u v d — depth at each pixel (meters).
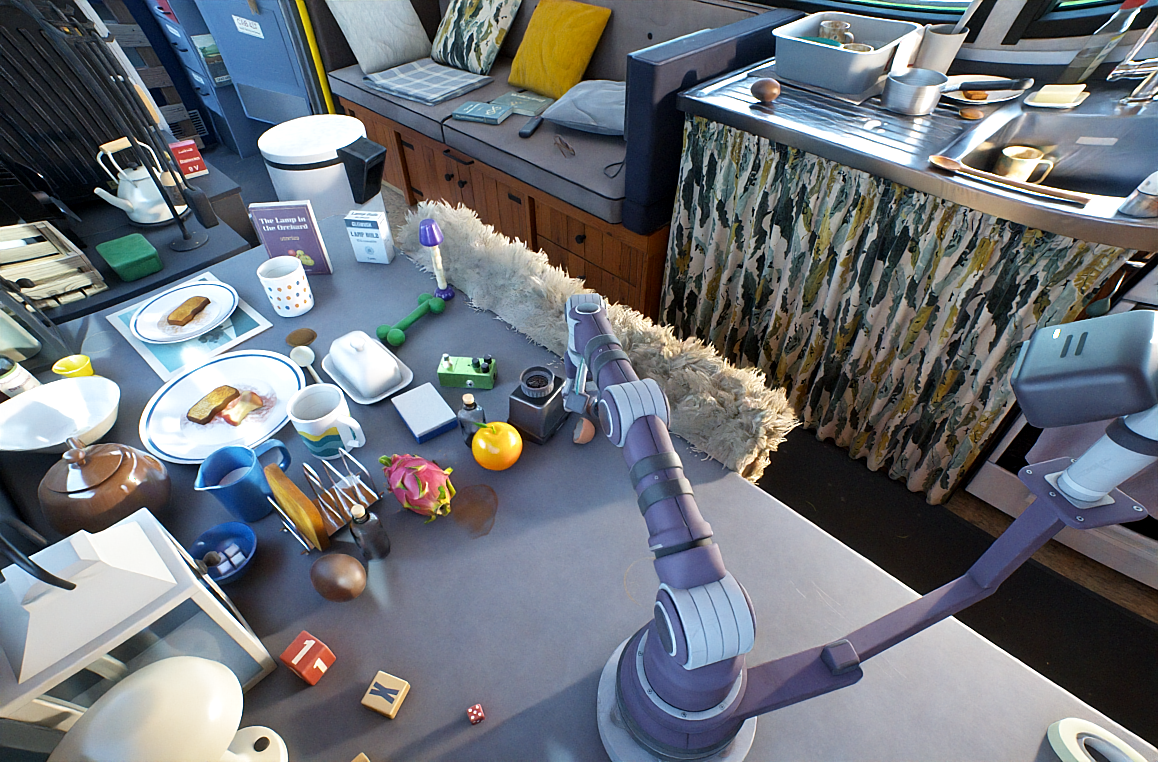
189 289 1.235
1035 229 1.206
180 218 1.605
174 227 1.713
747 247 1.764
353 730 0.669
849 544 1.665
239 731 0.654
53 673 0.516
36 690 0.511
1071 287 1.215
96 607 0.533
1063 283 1.239
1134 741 0.672
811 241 1.604
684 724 0.534
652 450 0.527
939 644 0.728
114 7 3.064
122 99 1.472
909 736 0.658
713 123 1.606
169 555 0.587
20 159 1.639
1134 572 1.537
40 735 0.592
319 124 2.020
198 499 0.891
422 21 3.021
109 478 0.781
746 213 1.695
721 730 0.557
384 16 2.698
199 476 0.802
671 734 0.554
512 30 2.752
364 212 1.275
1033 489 0.522
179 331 1.154
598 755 0.650
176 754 0.480
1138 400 0.413
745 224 1.722
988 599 1.544
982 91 1.576
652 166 1.759
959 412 1.523
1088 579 1.592
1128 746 0.651
